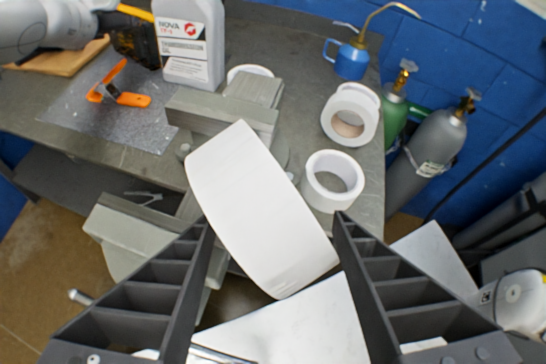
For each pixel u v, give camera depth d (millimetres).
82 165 1126
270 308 507
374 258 98
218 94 299
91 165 1133
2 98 512
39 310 943
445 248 621
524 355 500
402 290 86
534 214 766
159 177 435
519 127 793
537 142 803
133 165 442
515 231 865
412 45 728
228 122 273
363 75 665
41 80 559
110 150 455
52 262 1080
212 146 135
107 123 488
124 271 200
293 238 114
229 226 113
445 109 870
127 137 473
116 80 568
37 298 970
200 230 124
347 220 129
